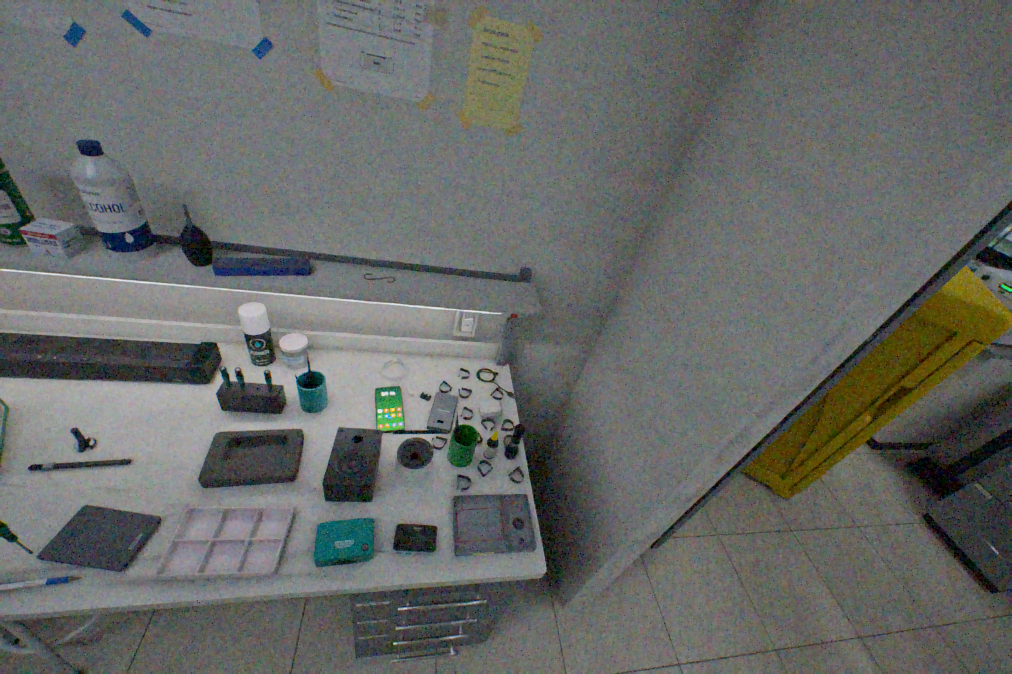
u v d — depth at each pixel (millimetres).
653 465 1083
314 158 934
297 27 777
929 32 557
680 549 1870
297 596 792
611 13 830
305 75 828
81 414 947
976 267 2462
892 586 1965
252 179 945
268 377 991
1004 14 485
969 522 2113
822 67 704
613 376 1327
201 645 1275
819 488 2342
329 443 1028
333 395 1141
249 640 1309
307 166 943
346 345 1268
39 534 761
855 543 2108
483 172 1008
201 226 1001
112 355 1013
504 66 865
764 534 2029
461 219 1083
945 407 2439
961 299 1464
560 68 883
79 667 1183
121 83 796
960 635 1851
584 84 910
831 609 1811
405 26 798
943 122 534
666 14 844
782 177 765
